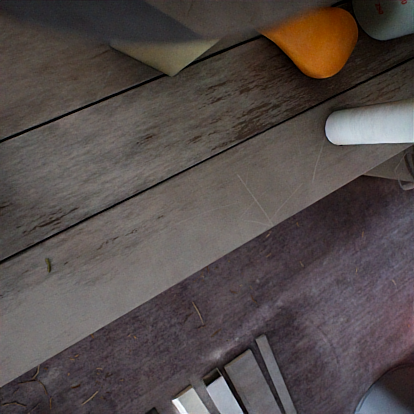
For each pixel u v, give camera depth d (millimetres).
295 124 400
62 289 334
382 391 1636
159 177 353
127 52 316
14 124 300
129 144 337
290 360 1475
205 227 379
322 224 1427
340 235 1470
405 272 1649
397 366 1731
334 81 411
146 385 1250
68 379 1144
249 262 1328
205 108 359
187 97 351
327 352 1545
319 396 1569
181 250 372
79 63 311
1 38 287
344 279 1516
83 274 339
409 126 308
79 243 333
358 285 1551
